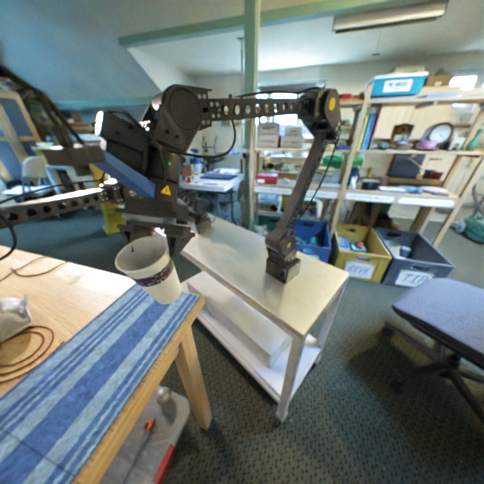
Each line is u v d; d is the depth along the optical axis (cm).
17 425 28.5
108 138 24.0
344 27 195.8
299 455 76.1
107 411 29.9
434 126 142.1
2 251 71.8
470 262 188.9
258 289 64.6
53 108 17.8
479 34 232.9
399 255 193.2
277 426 80.7
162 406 90.0
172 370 103.7
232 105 33.7
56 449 26.3
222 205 342.3
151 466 70.5
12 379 34.2
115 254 204.1
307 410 88.5
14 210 35.8
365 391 94.9
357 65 325.3
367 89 130.9
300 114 46.1
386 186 176.8
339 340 118.3
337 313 136.1
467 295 90.2
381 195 159.2
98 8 212.8
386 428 83.0
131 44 243.7
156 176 29.2
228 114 33.9
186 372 58.1
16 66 318.5
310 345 93.3
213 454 76.5
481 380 90.2
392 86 130.7
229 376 101.0
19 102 336.7
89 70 302.5
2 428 28.2
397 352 111.7
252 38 158.7
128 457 73.2
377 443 79.0
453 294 91.1
